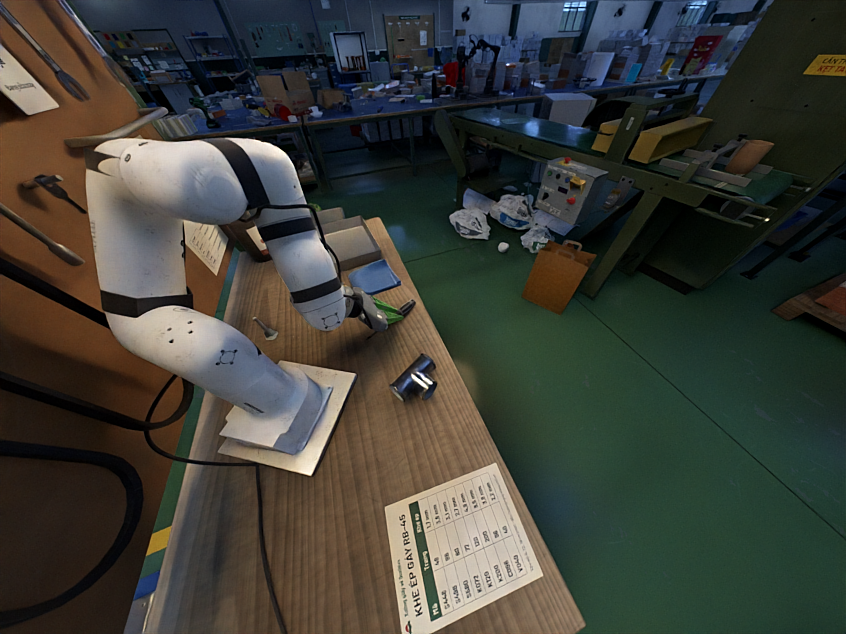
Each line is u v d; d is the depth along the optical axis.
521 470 1.105
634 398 1.304
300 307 0.392
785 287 1.816
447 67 3.547
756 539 0.934
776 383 1.335
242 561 0.362
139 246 0.297
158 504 0.359
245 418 0.416
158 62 6.131
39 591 0.236
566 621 0.316
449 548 0.364
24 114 0.349
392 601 0.332
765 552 0.910
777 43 1.093
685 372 1.394
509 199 2.299
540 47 16.379
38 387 0.243
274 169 0.302
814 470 1.071
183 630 0.321
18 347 0.273
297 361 0.588
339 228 0.976
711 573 0.879
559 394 1.331
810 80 1.063
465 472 0.427
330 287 0.388
